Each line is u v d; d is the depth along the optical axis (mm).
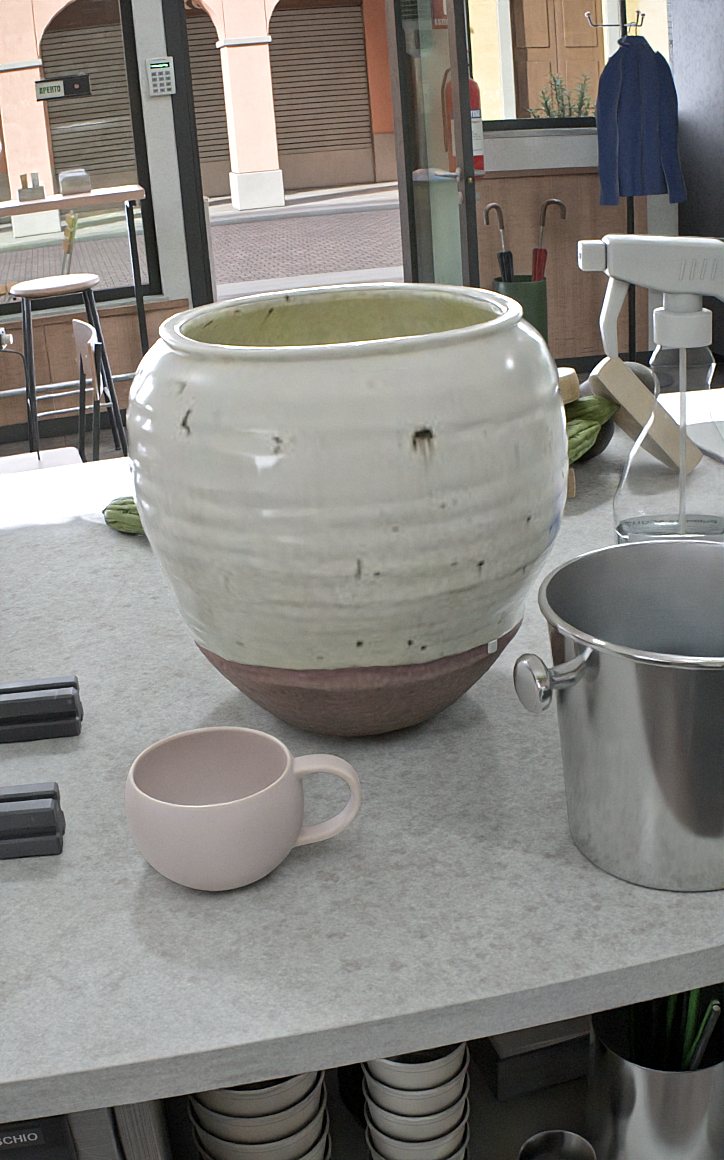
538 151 5331
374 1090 730
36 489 1306
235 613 693
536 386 663
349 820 643
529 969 566
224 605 693
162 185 5121
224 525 657
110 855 679
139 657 906
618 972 561
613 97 4908
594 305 5674
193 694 846
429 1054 763
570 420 1170
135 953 600
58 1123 565
